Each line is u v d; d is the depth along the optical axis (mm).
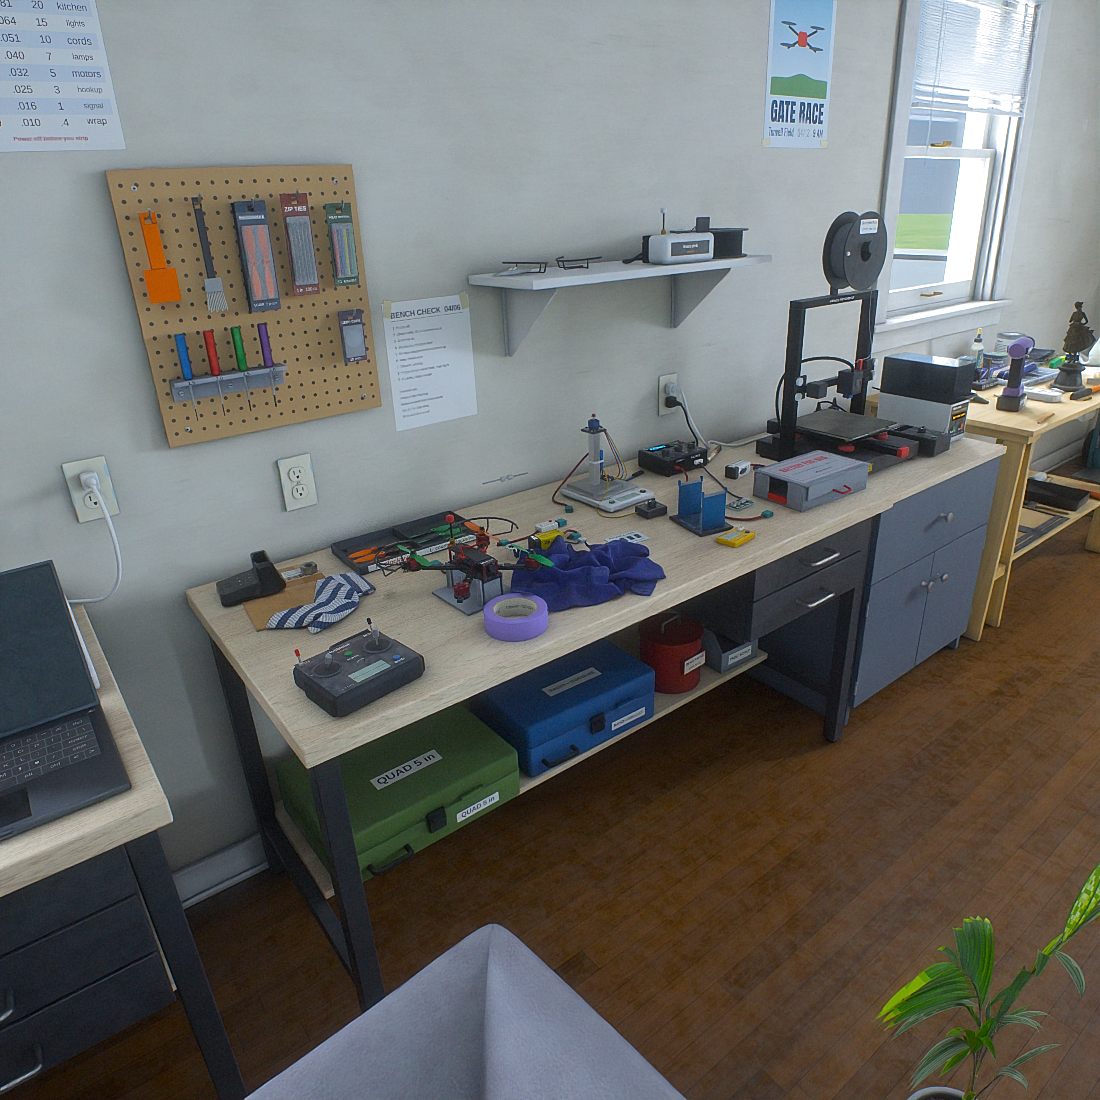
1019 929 1614
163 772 1652
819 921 1661
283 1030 1480
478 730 1820
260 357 1498
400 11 1480
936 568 2291
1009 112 2876
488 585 1422
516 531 1762
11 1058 937
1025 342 2445
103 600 1475
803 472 1852
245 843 1812
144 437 1434
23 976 917
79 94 1218
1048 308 3646
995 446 2329
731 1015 1475
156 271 1318
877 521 1999
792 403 2140
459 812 1685
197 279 1389
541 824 1962
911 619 2290
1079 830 1856
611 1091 677
